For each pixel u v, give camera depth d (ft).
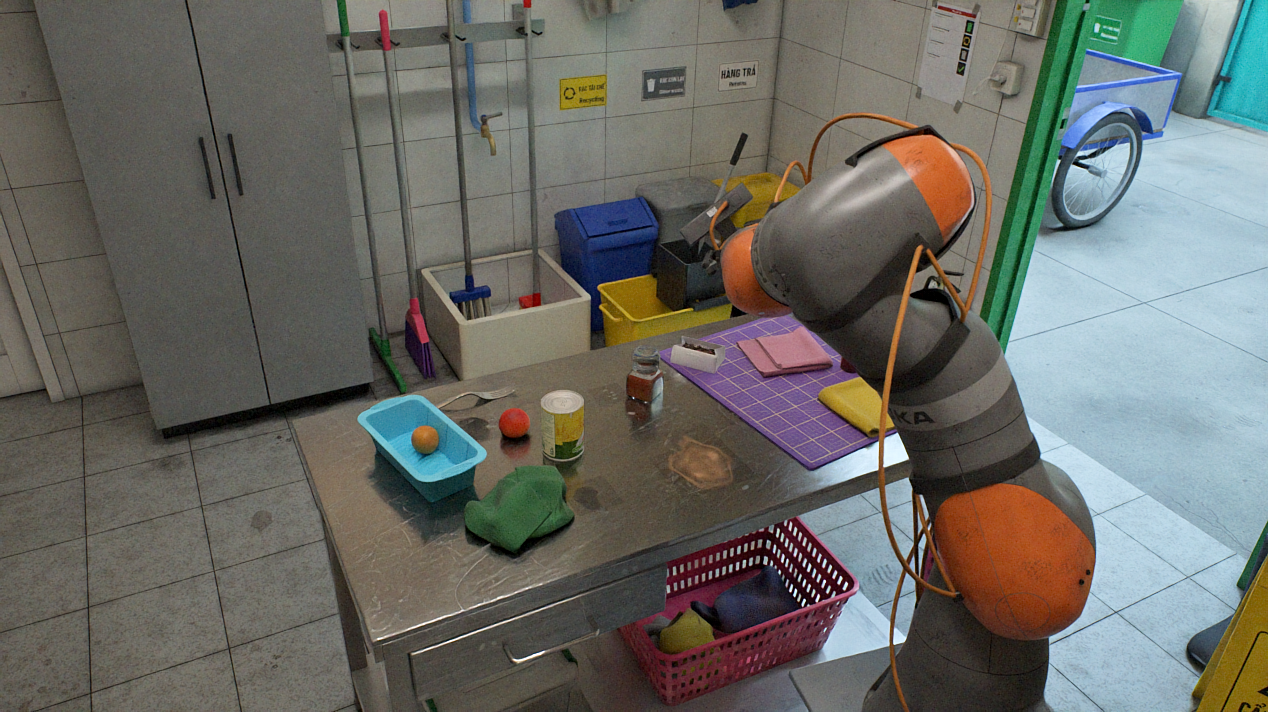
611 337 11.418
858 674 4.441
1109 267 14.446
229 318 9.361
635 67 11.843
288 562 8.350
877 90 11.204
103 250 9.914
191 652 7.445
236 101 8.454
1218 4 20.935
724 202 4.636
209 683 7.192
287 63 8.506
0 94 8.847
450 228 11.683
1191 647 7.705
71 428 9.988
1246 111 21.140
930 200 2.906
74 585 8.029
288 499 9.095
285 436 9.984
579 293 11.225
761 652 6.586
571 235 11.584
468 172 11.446
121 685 7.149
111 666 7.300
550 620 4.706
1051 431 10.517
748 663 6.603
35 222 9.489
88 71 7.811
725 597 7.017
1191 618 8.103
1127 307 13.271
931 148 2.966
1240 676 6.349
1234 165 18.995
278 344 9.735
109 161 8.200
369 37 9.505
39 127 9.120
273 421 10.215
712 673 6.454
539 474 5.130
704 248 11.523
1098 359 11.961
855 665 4.487
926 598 3.880
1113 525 9.144
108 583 8.062
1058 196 15.059
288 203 9.102
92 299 10.092
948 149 3.006
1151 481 9.772
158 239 8.694
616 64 11.699
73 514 8.811
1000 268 10.102
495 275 12.114
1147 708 7.264
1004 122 9.649
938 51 10.220
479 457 5.089
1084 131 14.532
